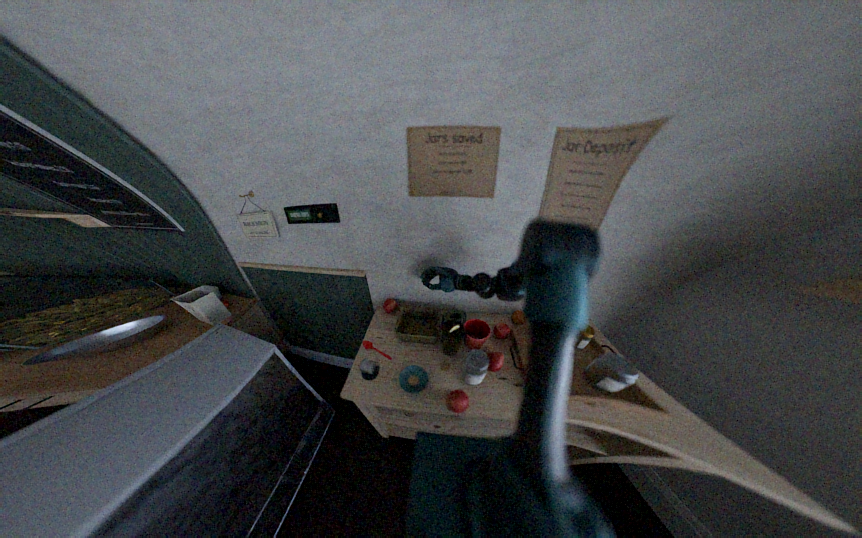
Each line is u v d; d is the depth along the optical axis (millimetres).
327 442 917
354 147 566
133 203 772
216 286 1103
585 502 197
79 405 511
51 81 575
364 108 498
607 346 584
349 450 889
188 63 494
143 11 467
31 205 878
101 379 682
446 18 367
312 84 469
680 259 585
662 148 436
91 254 1069
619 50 366
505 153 514
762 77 387
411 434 887
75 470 412
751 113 409
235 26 435
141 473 382
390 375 614
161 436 420
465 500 310
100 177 716
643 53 368
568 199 544
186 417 439
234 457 505
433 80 436
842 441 517
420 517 319
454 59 402
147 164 660
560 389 209
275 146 584
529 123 456
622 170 467
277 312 1148
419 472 367
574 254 223
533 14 352
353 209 686
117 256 1058
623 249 595
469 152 529
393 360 667
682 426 446
